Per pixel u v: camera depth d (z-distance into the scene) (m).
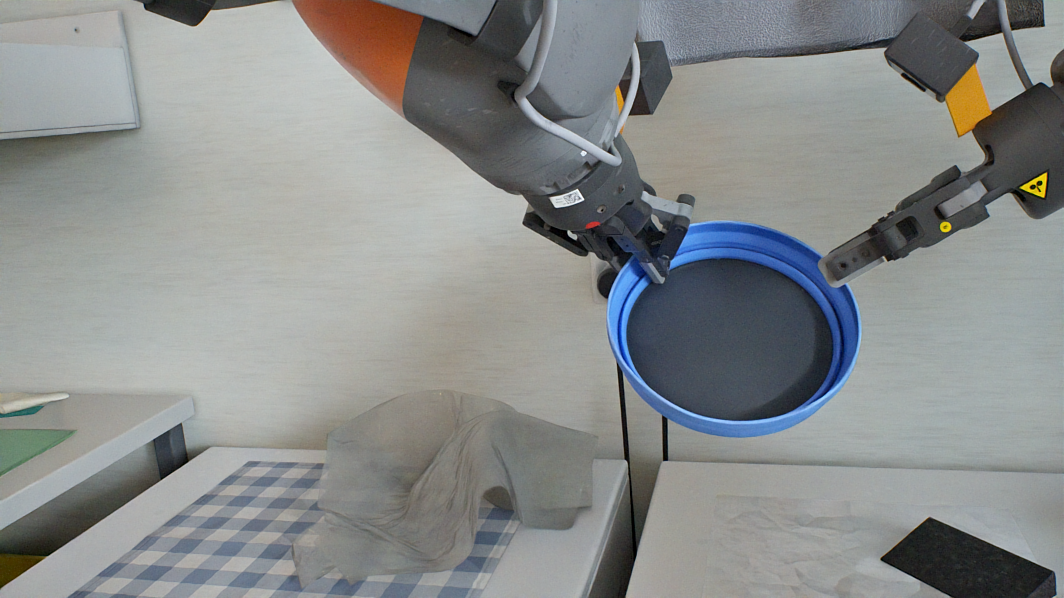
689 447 1.165
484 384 1.217
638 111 0.609
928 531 0.845
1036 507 0.915
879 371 1.083
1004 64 0.975
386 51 0.409
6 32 1.259
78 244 1.327
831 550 0.862
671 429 1.166
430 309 1.211
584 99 0.419
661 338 0.664
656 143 1.086
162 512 1.057
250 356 1.298
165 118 1.243
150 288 1.313
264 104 1.201
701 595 0.803
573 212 0.560
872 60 1.006
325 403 1.285
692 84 1.060
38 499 1.052
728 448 1.153
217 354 1.311
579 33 0.388
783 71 1.032
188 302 1.303
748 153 1.062
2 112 1.024
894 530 0.890
